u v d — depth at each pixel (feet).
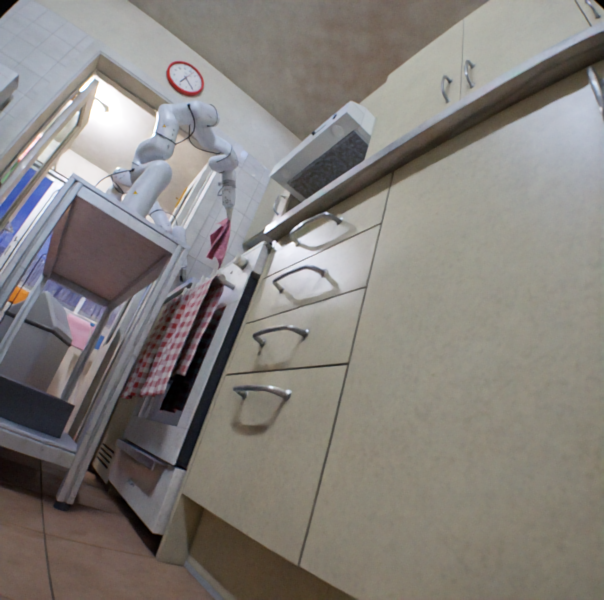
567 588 0.756
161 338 3.884
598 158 1.249
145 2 6.694
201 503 2.282
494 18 3.905
